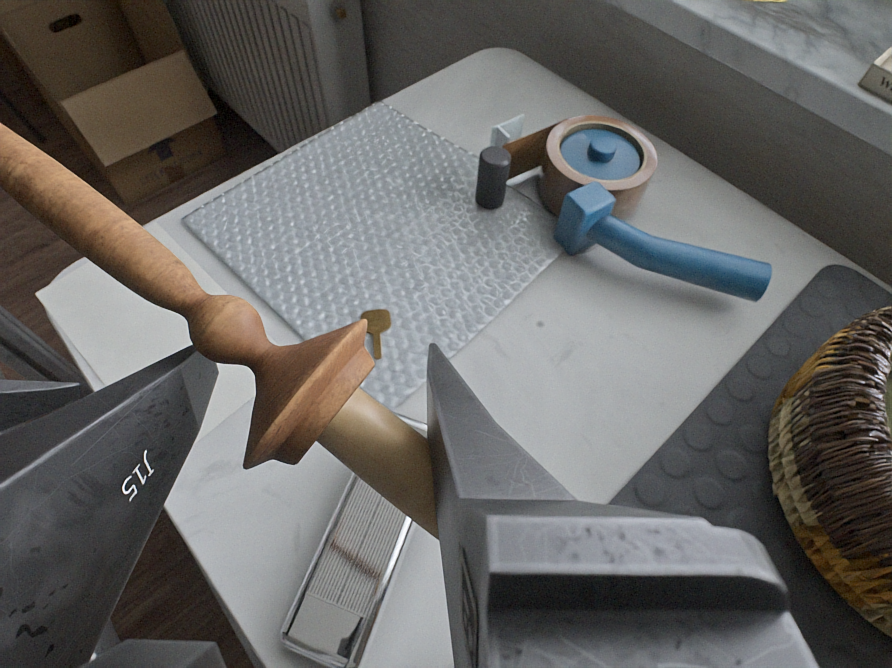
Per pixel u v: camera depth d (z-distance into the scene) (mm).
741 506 367
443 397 99
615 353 431
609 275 472
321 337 111
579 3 631
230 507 361
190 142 1463
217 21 1156
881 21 486
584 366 425
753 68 473
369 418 112
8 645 76
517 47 744
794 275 478
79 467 86
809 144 529
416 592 337
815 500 312
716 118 587
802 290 466
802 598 338
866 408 299
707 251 429
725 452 387
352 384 107
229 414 395
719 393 412
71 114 1198
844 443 298
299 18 886
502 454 82
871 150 490
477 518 57
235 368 415
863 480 285
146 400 101
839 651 322
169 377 107
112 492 94
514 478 77
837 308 457
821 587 341
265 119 1289
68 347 422
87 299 445
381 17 937
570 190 465
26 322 1262
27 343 663
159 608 959
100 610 94
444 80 613
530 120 580
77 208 107
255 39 1070
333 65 950
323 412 103
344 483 372
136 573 988
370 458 111
